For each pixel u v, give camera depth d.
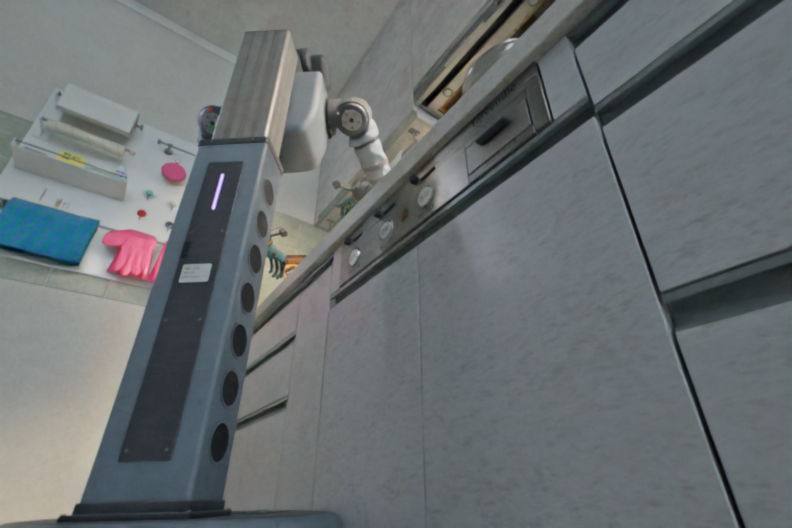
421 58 1.546
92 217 1.470
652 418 0.343
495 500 0.446
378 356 0.731
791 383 0.280
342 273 0.960
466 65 1.359
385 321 0.746
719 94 0.373
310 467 0.826
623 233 0.411
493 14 1.214
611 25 0.501
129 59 1.825
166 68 1.921
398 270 0.759
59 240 1.327
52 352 1.261
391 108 1.650
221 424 0.565
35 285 1.303
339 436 0.765
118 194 1.517
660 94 0.421
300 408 0.950
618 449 0.358
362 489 0.657
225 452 0.573
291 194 2.062
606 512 0.351
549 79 0.566
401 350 0.677
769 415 0.284
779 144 0.324
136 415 0.533
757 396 0.292
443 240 0.668
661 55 0.434
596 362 0.396
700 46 0.417
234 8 1.965
